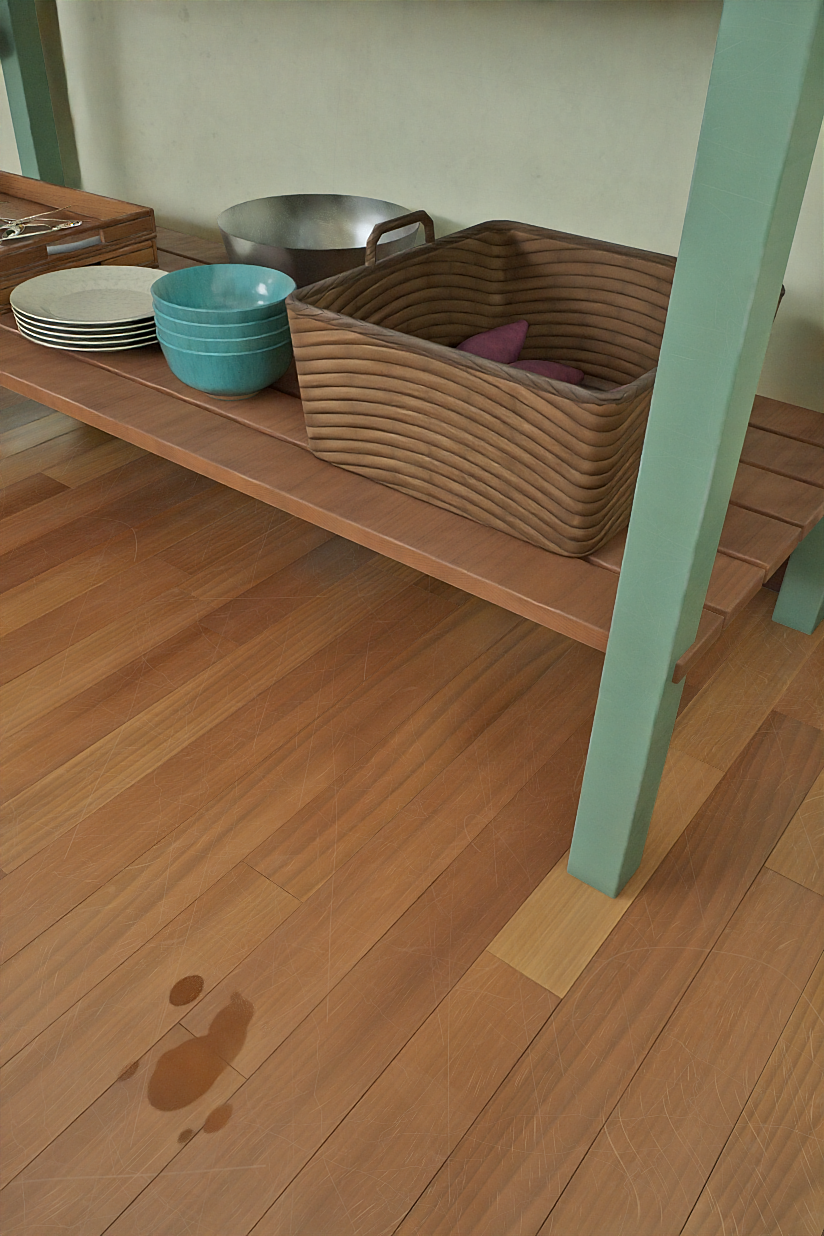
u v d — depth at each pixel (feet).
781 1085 2.464
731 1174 2.290
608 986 2.673
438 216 4.390
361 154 4.486
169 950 2.728
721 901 2.907
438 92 4.116
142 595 4.058
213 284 3.620
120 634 3.848
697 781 3.294
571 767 3.332
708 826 3.137
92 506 4.614
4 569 4.183
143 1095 2.403
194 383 3.426
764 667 3.785
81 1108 2.374
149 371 3.746
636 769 2.600
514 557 2.779
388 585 4.161
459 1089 2.435
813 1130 2.376
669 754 3.393
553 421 2.543
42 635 3.831
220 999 2.613
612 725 2.580
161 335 3.399
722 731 3.492
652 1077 2.472
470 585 2.730
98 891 2.879
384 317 3.324
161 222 5.487
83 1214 2.188
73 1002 2.595
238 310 3.236
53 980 2.645
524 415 2.590
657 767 2.688
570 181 3.946
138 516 4.553
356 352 2.842
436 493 2.946
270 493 3.075
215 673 3.675
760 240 1.804
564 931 2.809
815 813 3.193
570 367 3.563
